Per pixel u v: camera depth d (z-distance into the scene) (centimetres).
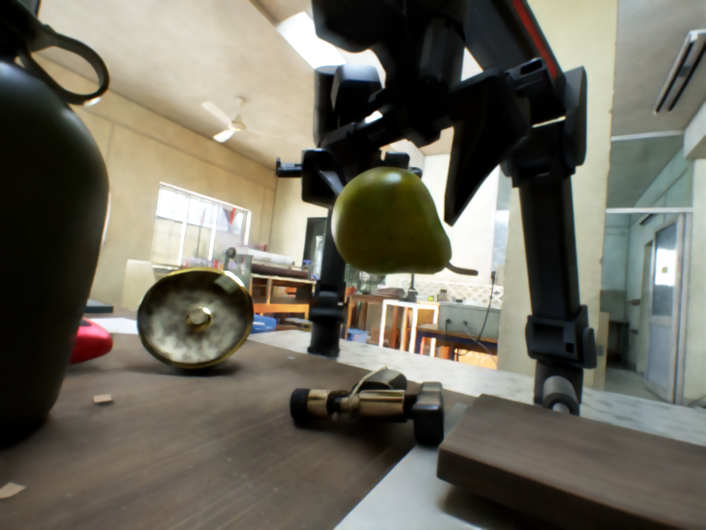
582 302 116.6
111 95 433.9
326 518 12.9
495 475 11.0
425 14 24.3
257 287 302.6
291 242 666.0
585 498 9.8
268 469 15.8
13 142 13.6
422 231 19.5
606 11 121.0
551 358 50.3
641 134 400.6
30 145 14.1
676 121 368.3
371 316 560.8
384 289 475.7
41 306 15.3
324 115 42.2
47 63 376.8
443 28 24.2
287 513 12.9
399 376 26.5
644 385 439.4
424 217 19.5
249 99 422.4
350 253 20.5
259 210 667.7
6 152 13.4
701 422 49.3
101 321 47.6
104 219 18.5
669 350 382.9
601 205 116.5
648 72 299.6
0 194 13.3
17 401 15.1
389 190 19.0
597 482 10.6
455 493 12.7
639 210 394.9
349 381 32.0
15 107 13.6
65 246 15.9
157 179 492.2
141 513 12.1
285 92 397.9
